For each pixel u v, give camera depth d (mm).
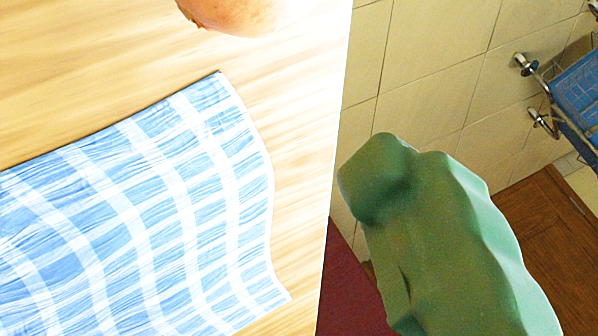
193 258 574
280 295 713
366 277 2324
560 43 2722
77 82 387
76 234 469
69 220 457
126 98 415
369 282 2315
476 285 125
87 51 377
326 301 2250
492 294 123
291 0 324
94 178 444
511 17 2383
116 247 498
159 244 533
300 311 773
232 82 459
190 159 486
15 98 370
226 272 616
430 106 2479
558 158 3591
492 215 147
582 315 3096
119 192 467
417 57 2221
